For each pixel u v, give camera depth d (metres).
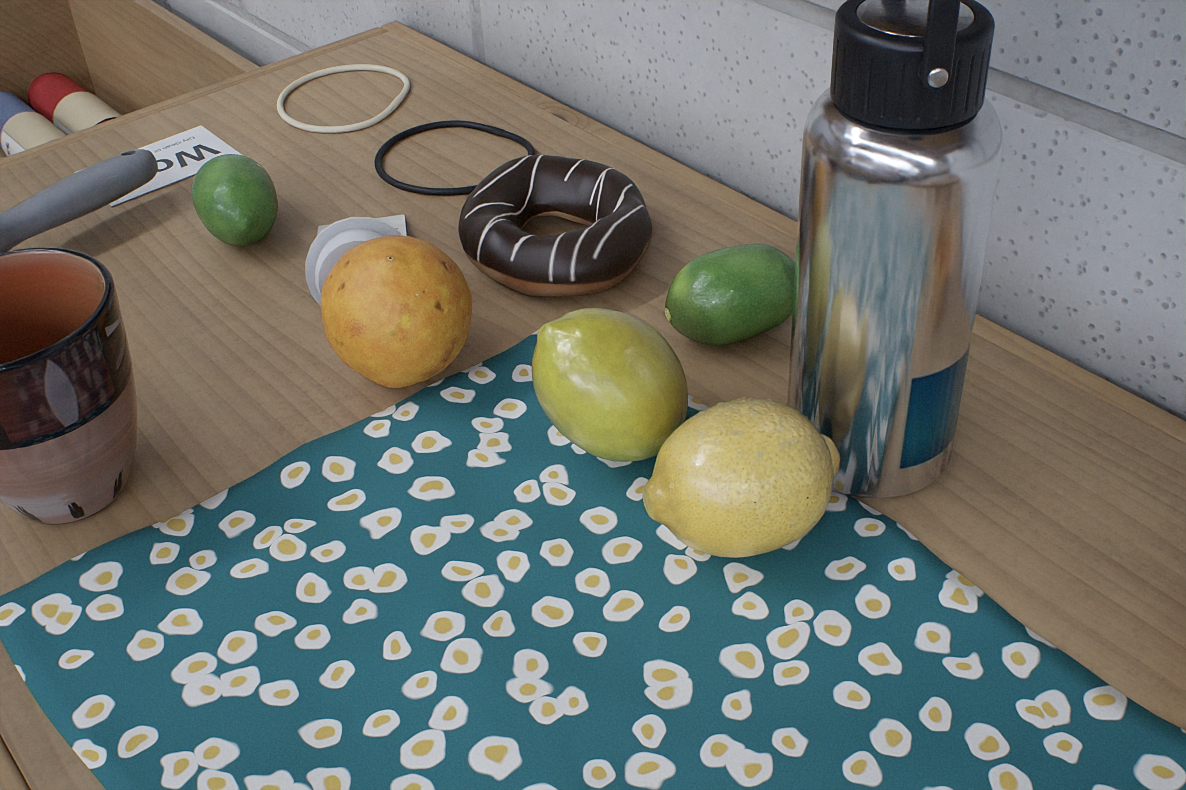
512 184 0.694
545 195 0.703
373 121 0.825
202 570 0.512
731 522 0.472
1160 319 0.561
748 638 0.474
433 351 0.573
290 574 0.507
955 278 0.465
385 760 0.438
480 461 0.558
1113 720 0.437
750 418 0.482
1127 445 0.550
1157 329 0.565
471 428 0.576
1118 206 0.553
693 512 0.475
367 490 0.547
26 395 0.476
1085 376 0.589
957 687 0.452
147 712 0.457
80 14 1.538
